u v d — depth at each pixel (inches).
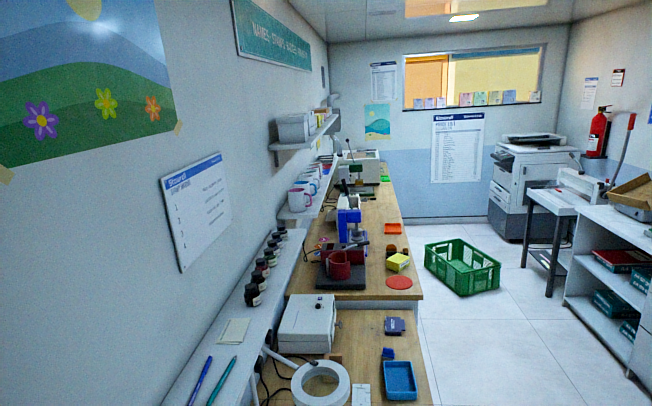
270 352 36.32
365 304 64.55
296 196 61.64
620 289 86.89
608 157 125.93
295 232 57.11
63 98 18.95
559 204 107.55
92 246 20.72
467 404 79.76
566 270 116.23
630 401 77.71
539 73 155.55
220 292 38.17
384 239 86.25
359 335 57.20
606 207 97.37
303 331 52.71
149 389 25.57
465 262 139.19
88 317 20.26
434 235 168.06
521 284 123.89
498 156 147.85
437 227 176.96
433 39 152.86
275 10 66.32
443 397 81.95
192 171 32.19
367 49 156.71
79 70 20.08
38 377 17.12
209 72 37.14
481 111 160.43
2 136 15.71
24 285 16.57
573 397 79.63
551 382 83.88
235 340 32.83
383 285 66.56
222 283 38.75
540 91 155.04
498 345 96.58
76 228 19.62
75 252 19.50
